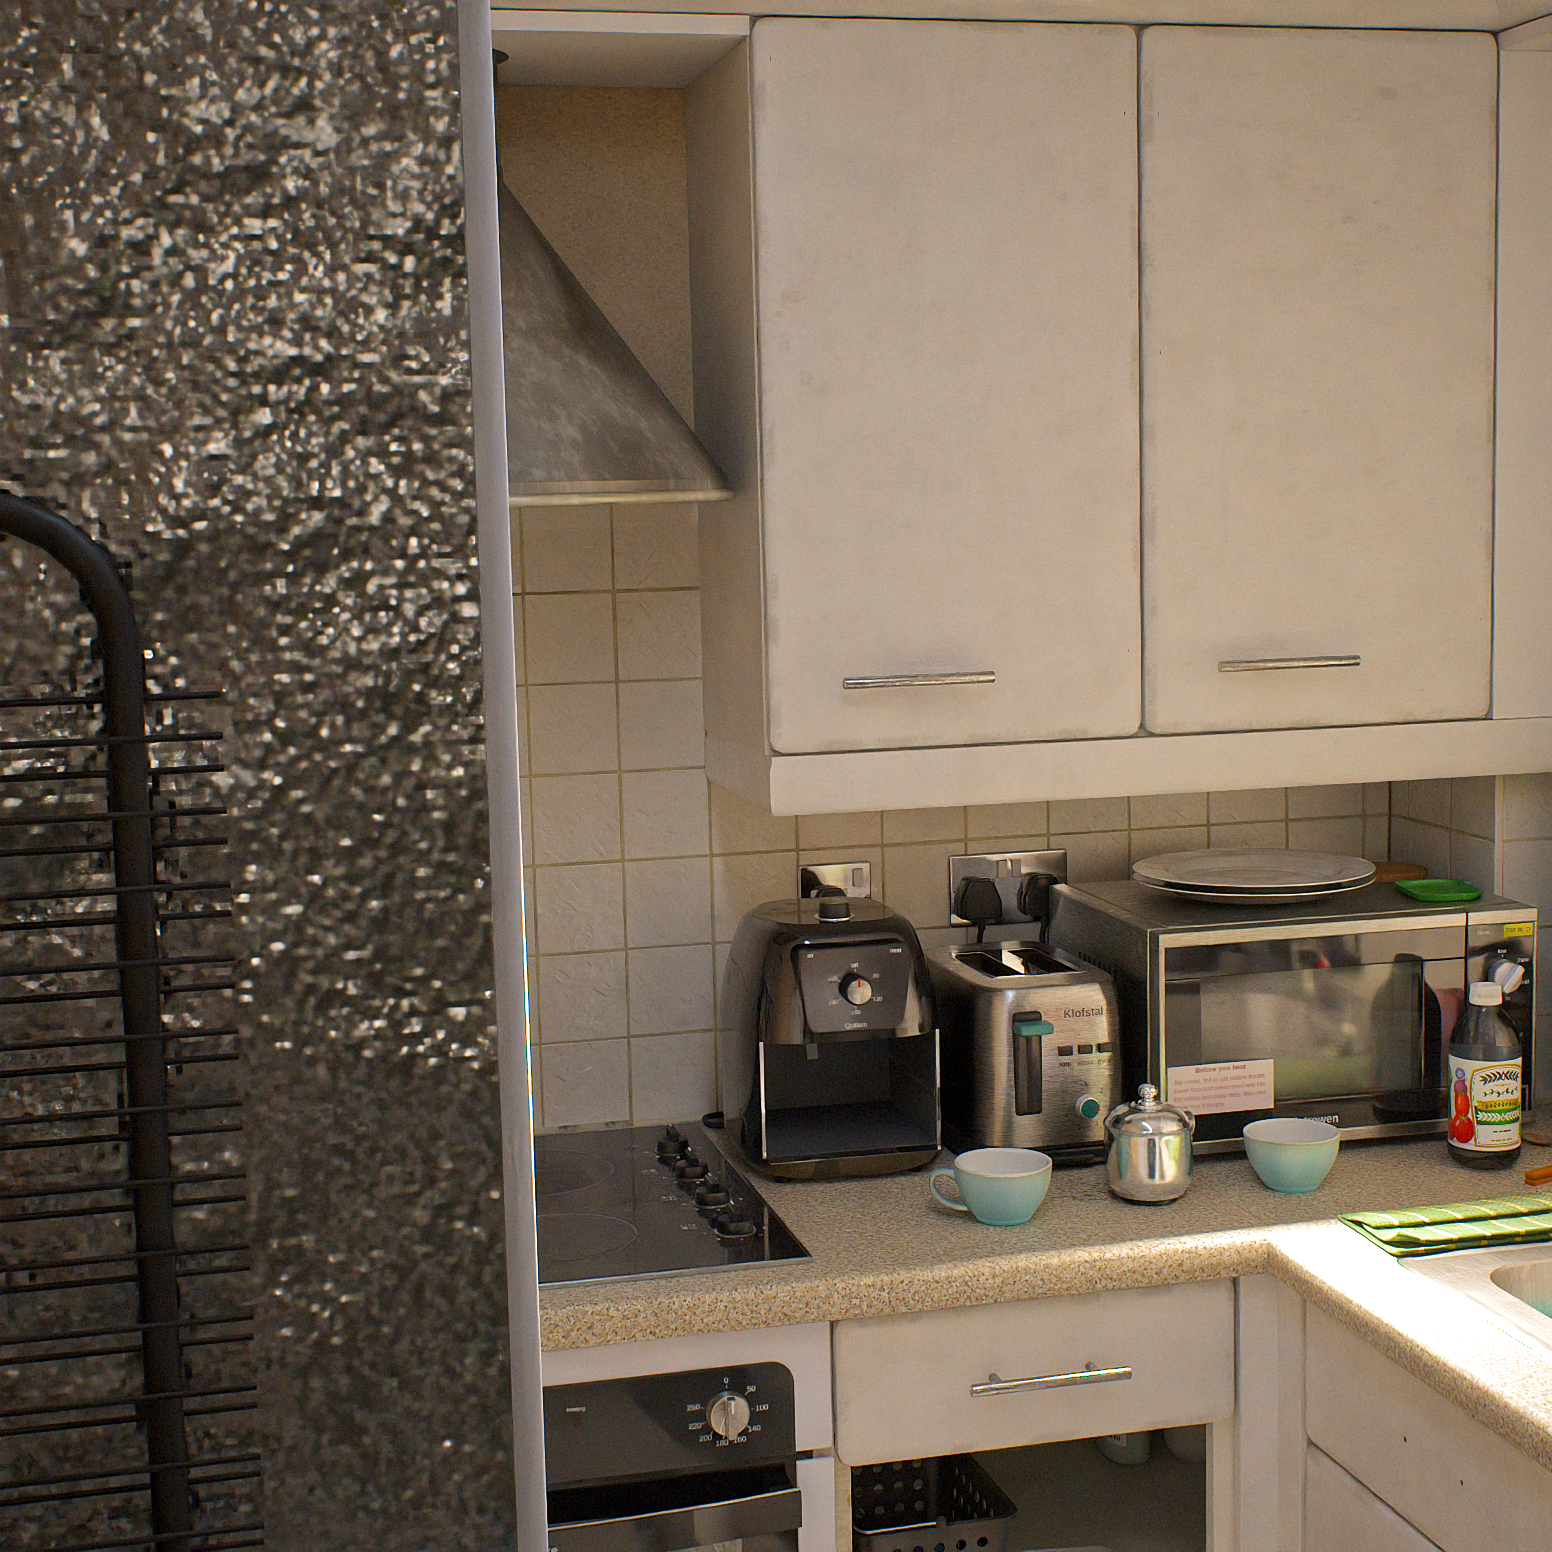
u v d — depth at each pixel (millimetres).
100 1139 400
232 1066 412
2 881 400
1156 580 2510
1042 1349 2291
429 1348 426
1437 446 2569
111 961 406
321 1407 423
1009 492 2461
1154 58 2447
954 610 2461
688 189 2662
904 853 2806
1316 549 2549
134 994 393
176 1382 402
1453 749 2613
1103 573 2495
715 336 2570
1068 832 2852
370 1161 420
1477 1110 2484
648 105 2649
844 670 2441
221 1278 416
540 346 2293
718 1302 2187
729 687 2594
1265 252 2499
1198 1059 2524
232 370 400
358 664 410
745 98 2385
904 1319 2255
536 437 2225
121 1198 410
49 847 393
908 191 2402
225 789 407
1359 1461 2193
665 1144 2615
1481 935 2587
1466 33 2528
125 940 392
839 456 2415
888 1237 2329
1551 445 2607
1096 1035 2530
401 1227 422
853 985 2456
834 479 2416
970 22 2402
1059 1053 2516
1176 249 2475
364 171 401
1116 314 2468
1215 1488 2373
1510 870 2721
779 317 2385
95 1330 396
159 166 394
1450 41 2522
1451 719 2630
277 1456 422
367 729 412
